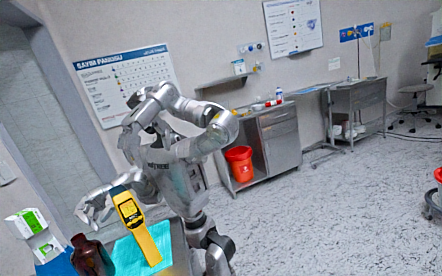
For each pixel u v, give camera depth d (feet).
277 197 6.790
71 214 6.820
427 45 8.072
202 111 1.482
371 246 4.267
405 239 4.219
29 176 2.929
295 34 7.953
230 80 7.442
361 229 4.731
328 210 5.597
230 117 1.485
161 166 2.100
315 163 8.351
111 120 6.519
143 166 2.543
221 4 6.848
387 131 9.489
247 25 7.305
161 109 1.537
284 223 5.561
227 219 6.370
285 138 7.282
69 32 5.693
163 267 1.481
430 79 8.943
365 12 8.888
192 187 2.184
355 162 7.614
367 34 9.180
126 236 1.981
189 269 1.428
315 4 7.960
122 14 6.001
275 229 5.437
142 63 6.434
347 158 8.057
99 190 2.020
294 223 5.465
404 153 7.328
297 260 4.404
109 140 6.678
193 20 6.676
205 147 1.712
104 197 2.069
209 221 2.569
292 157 7.595
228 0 6.893
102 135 6.533
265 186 7.656
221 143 1.496
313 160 7.912
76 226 6.962
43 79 5.743
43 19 5.352
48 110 5.948
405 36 10.022
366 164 7.290
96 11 5.783
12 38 5.334
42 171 6.254
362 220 4.971
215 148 1.681
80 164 6.558
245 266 4.597
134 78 6.458
